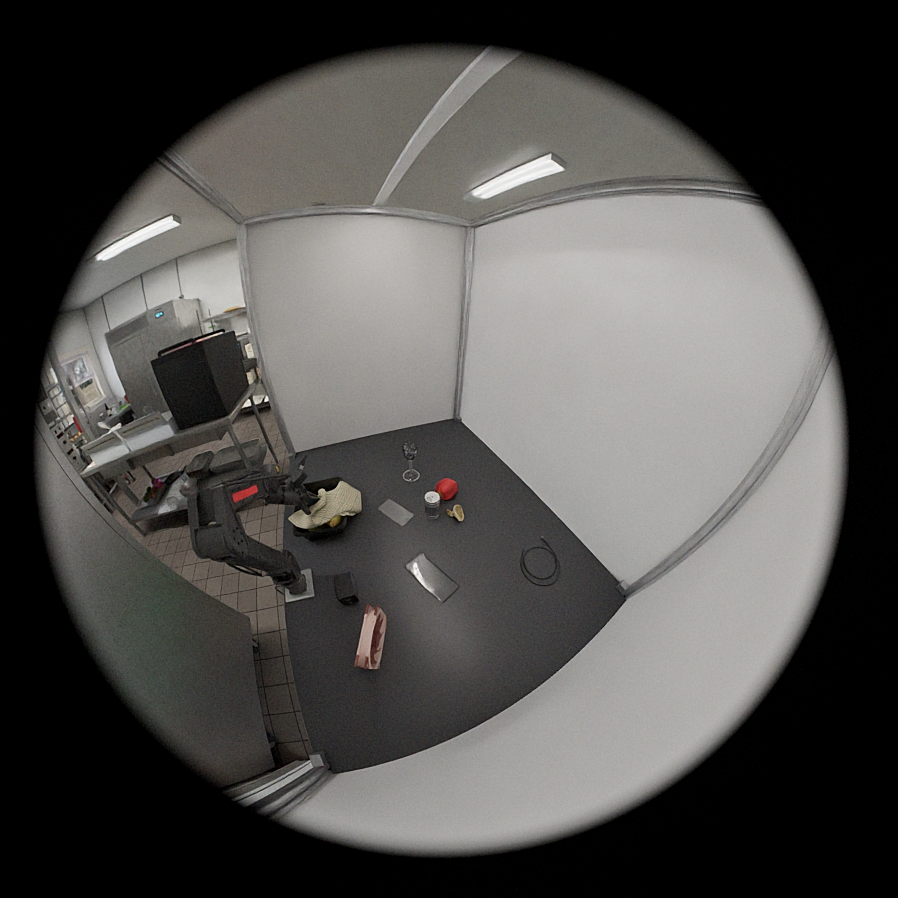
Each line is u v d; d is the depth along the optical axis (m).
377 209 0.560
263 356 0.712
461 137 0.662
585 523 0.663
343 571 0.583
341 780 0.126
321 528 0.660
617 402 0.490
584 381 0.569
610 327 0.443
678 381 0.327
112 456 0.617
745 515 0.178
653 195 0.180
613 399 0.499
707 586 0.170
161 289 1.294
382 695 0.326
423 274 0.817
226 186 0.600
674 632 0.160
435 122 0.162
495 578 0.594
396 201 1.698
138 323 1.030
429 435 1.200
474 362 1.064
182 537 1.151
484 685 0.355
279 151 0.508
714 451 0.276
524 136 0.566
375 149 0.758
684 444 0.342
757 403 0.173
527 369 0.767
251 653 0.641
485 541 0.700
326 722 0.248
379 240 0.659
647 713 0.076
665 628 0.189
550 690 0.283
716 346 0.226
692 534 0.330
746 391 0.190
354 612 0.489
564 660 0.383
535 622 0.479
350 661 0.383
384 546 0.668
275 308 0.642
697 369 0.279
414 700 0.324
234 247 1.646
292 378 0.832
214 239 1.326
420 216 0.630
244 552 0.295
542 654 0.405
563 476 0.727
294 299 0.660
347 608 0.495
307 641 0.401
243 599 0.958
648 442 0.430
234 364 1.237
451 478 0.940
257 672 0.642
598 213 0.317
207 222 0.923
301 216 0.474
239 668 0.505
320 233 0.551
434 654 0.419
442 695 0.337
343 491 0.754
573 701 0.192
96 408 1.020
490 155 0.835
